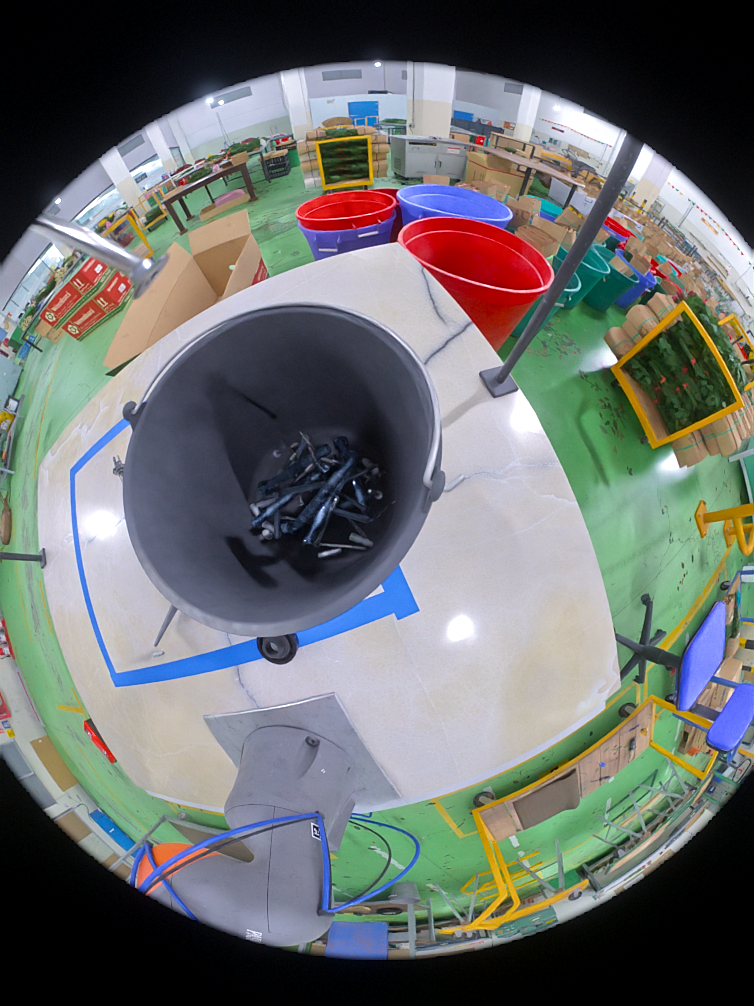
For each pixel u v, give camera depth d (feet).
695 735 2.324
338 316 0.692
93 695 1.299
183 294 3.493
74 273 2.357
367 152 3.521
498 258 2.826
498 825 2.490
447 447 1.528
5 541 3.826
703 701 2.597
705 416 2.372
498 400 1.564
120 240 5.972
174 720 1.310
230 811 0.628
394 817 3.191
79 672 1.329
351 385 1.054
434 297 1.693
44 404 4.893
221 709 1.337
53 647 3.640
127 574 1.465
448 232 2.619
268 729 1.257
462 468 1.510
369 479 1.414
